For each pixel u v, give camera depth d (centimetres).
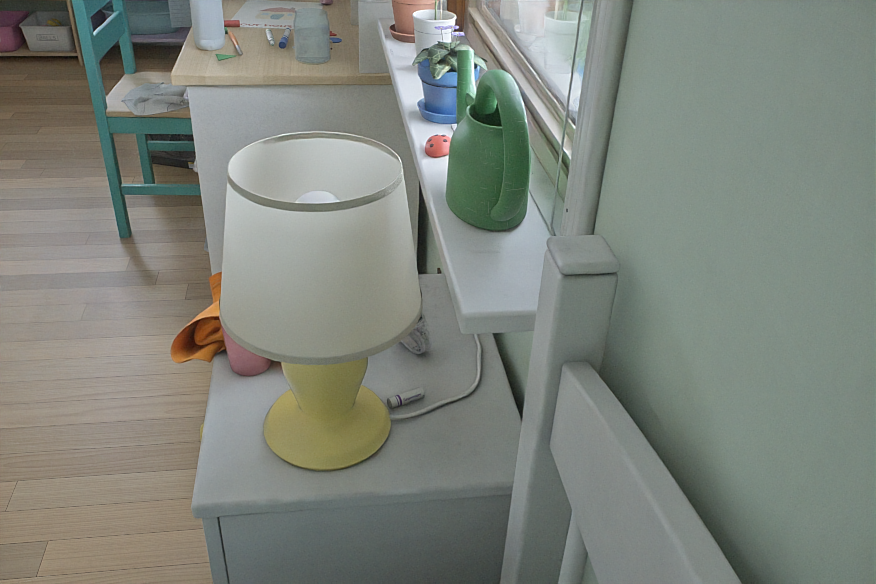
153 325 213.5
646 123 63.2
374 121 180.0
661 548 49.5
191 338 112.9
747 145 48.4
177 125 233.0
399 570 98.4
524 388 106.5
